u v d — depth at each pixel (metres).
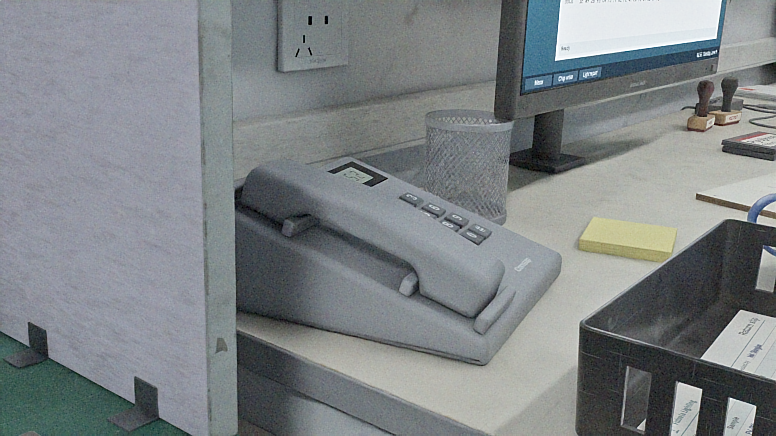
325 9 0.778
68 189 0.445
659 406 0.415
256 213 0.583
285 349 0.543
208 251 0.385
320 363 0.526
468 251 0.547
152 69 0.382
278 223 0.579
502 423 0.465
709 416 0.401
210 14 0.358
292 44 0.755
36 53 0.438
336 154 0.805
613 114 1.335
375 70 0.865
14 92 0.459
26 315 0.501
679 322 0.568
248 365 0.566
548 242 0.769
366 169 0.718
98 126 0.417
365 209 0.546
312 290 0.562
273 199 0.569
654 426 0.420
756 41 1.765
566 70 0.833
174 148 0.384
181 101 0.374
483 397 0.491
